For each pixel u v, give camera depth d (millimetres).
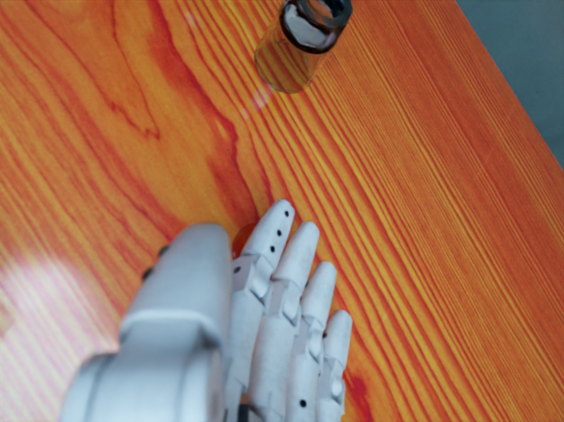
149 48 231
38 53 207
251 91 249
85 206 198
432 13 332
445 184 292
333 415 133
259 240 127
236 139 238
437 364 253
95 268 193
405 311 254
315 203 248
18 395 171
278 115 252
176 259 54
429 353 253
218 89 241
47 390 175
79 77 212
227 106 241
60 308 184
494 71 344
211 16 251
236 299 110
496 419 260
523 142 337
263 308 116
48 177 195
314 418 120
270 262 126
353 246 250
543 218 324
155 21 236
